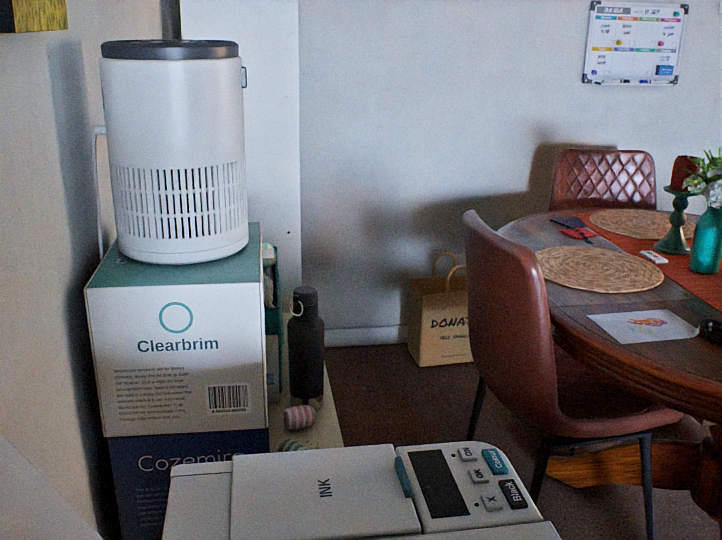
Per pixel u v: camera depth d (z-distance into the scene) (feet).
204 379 2.734
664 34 9.137
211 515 1.767
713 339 4.624
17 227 2.031
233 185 2.800
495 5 8.696
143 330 2.626
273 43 5.822
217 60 2.583
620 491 6.958
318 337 4.422
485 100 9.103
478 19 8.724
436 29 8.687
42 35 2.336
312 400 4.560
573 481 6.930
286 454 1.990
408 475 1.929
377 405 8.484
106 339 2.618
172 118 2.556
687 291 5.551
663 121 9.603
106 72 2.575
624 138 9.599
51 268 2.363
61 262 2.491
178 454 2.832
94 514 2.801
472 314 5.891
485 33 8.799
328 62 8.622
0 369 1.848
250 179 6.194
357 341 9.993
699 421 4.813
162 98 2.525
